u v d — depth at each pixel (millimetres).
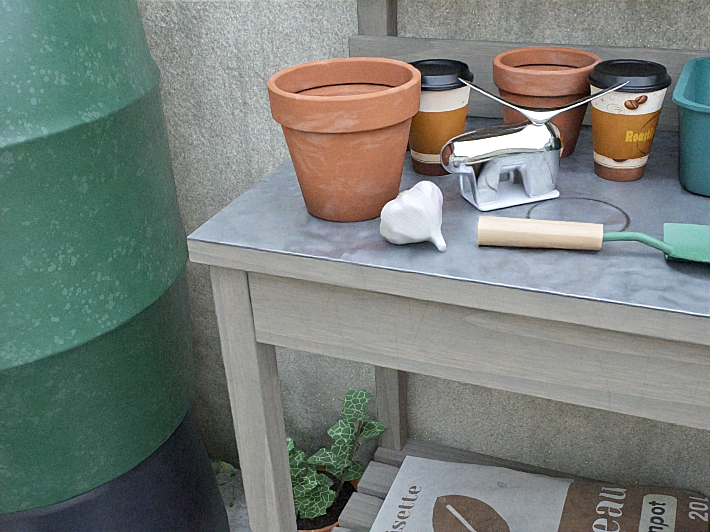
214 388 1647
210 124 1344
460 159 780
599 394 718
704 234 717
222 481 1696
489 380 757
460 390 1403
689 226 723
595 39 1046
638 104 804
